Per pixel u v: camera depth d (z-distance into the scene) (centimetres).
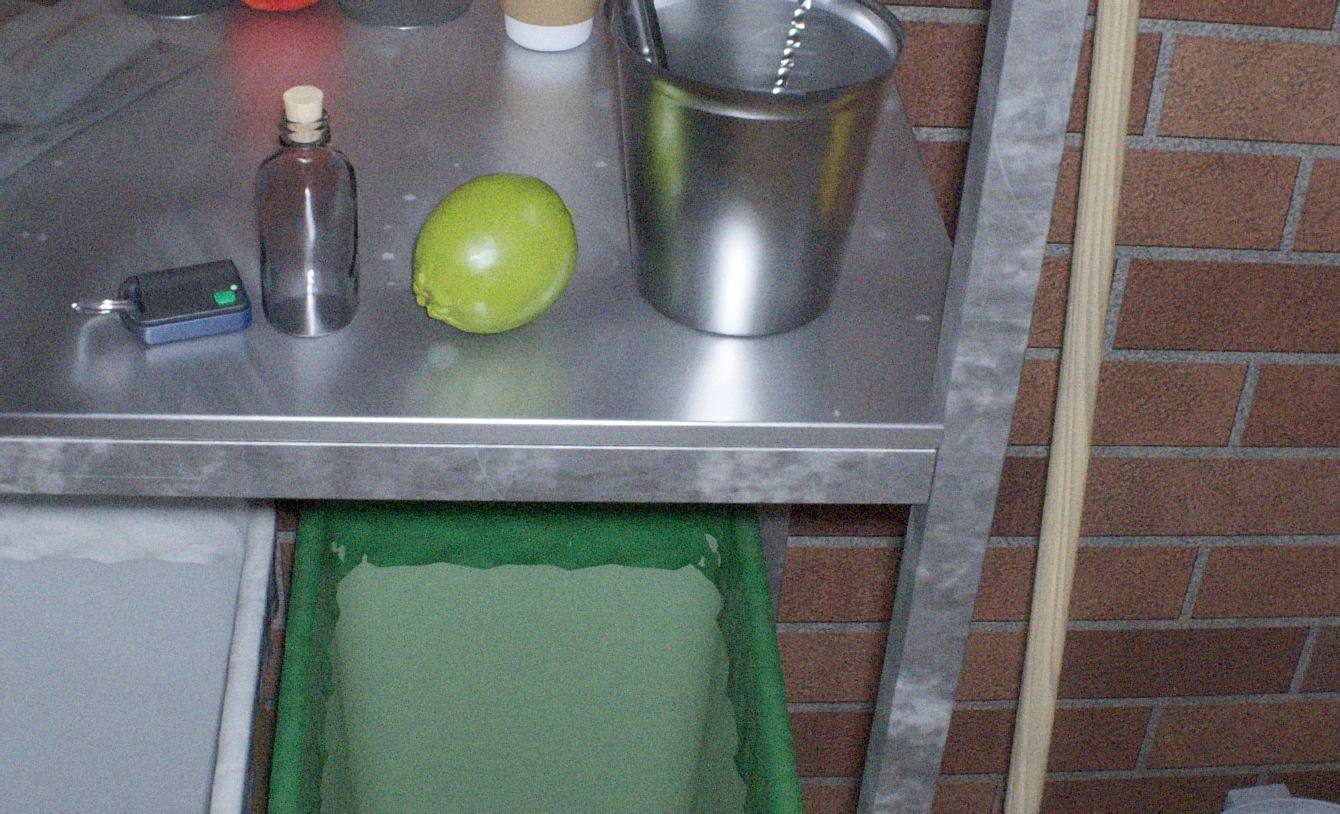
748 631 123.8
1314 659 163.0
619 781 148.2
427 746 145.1
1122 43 111.6
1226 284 140.6
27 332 81.6
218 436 78.4
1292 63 130.5
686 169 79.4
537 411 79.4
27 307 83.0
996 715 163.9
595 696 143.5
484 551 135.3
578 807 149.4
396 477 80.1
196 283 83.0
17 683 139.7
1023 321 77.6
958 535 83.7
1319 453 150.2
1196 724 166.4
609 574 137.5
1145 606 158.0
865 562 153.3
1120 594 157.1
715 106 76.9
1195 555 155.3
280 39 103.7
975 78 130.0
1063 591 123.9
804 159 78.6
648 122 79.5
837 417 80.3
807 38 86.1
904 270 89.3
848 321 85.8
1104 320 118.0
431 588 137.2
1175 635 160.1
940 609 86.0
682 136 78.5
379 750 144.6
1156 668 162.2
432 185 92.6
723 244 81.1
